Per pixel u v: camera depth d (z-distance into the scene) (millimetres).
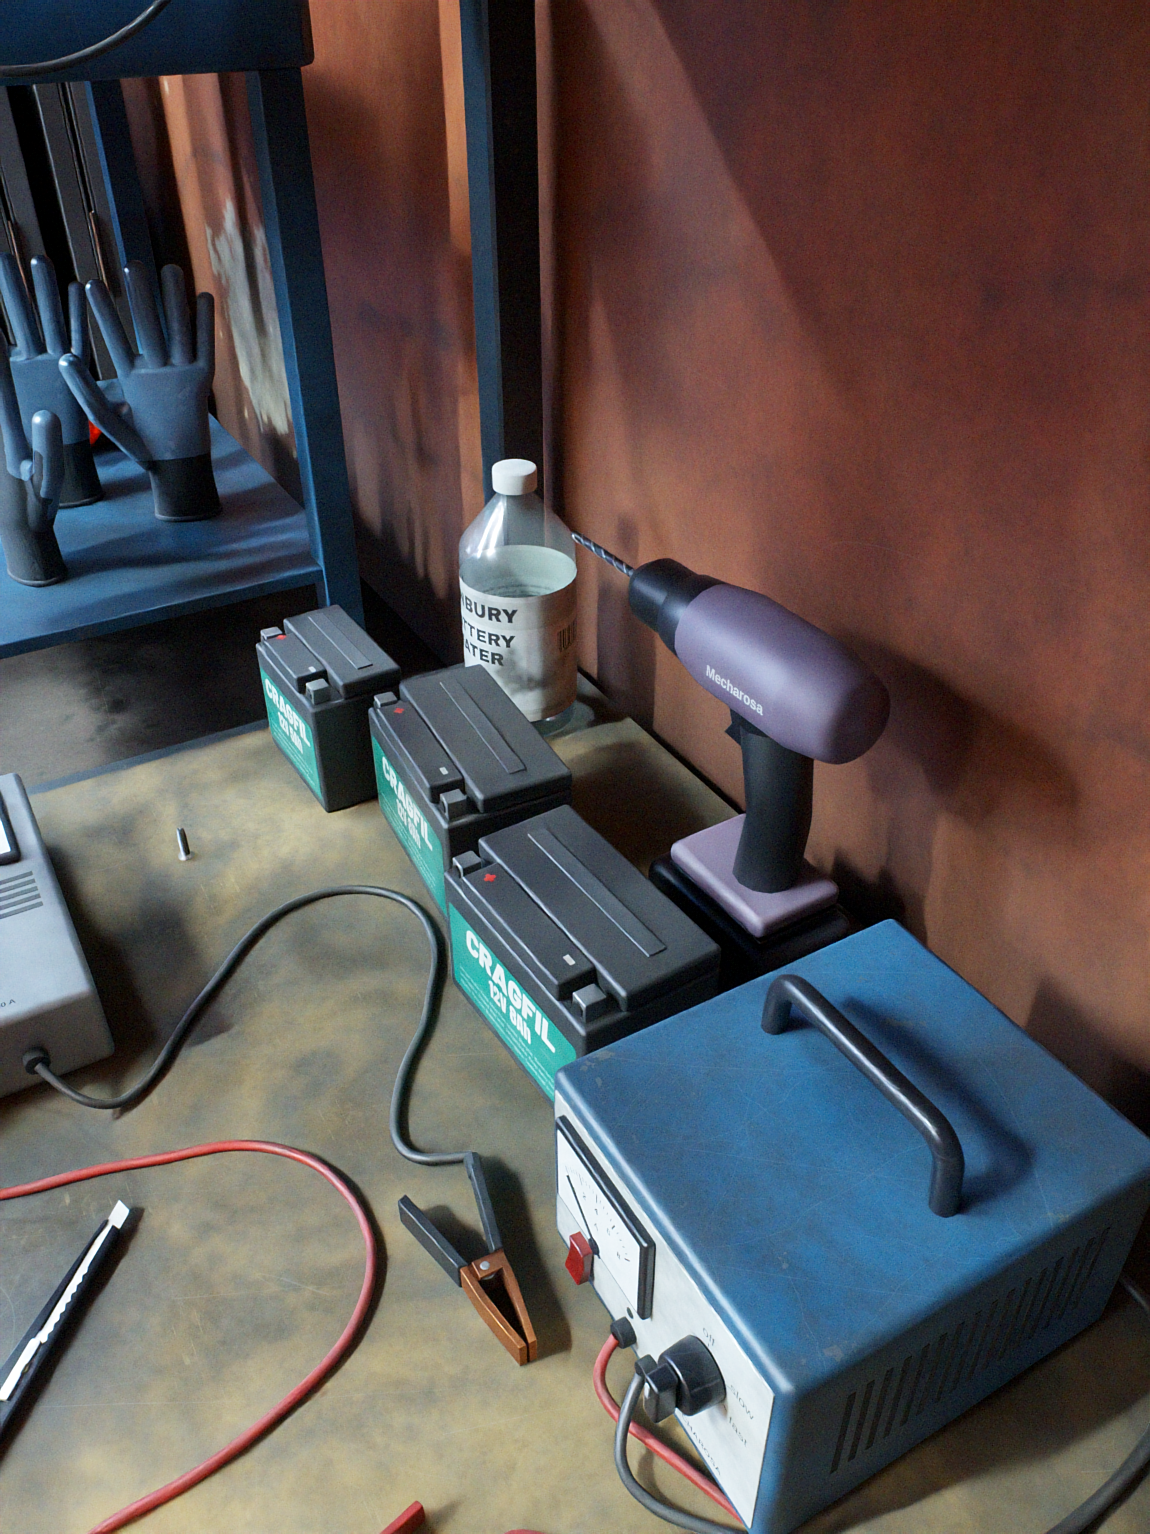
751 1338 439
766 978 583
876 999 572
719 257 766
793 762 668
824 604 776
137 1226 622
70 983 675
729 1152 502
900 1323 443
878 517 709
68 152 1710
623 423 923
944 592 680
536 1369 561
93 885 836
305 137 989
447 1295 591
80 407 1271
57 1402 549
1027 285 574
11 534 1135
